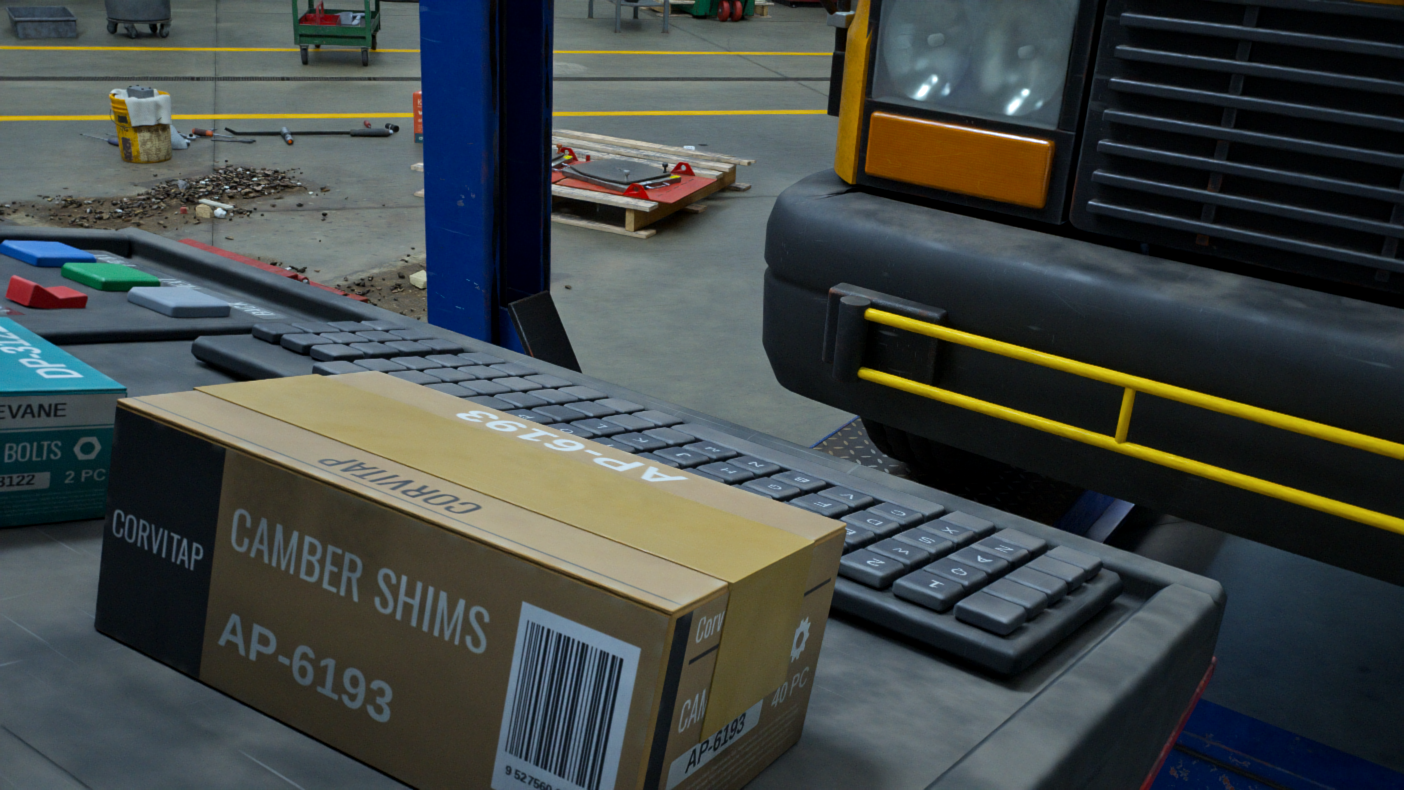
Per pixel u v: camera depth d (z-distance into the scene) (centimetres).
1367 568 162.4
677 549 30.1
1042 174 183.2
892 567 46.9
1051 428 172.2
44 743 29.1
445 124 244.1
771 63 923.9
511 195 266.1
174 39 874.9
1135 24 168.5
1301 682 245.1
